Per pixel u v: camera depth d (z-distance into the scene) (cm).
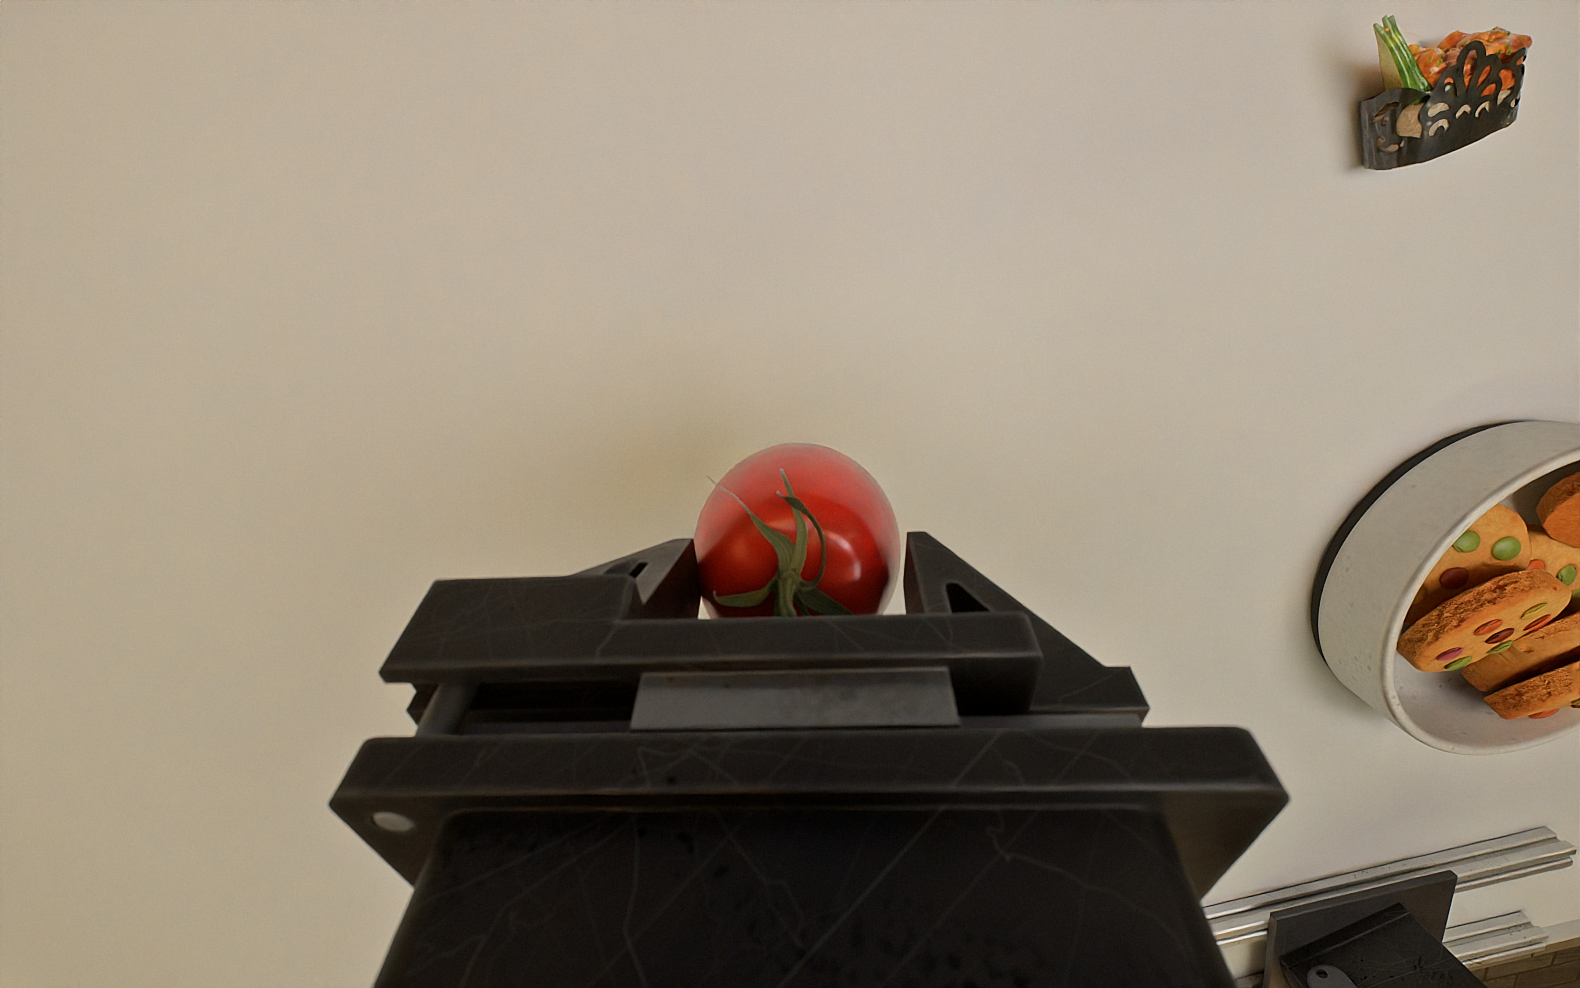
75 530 31.9
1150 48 28.8
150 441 30.7
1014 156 29.8
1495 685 38.4
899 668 8.2
